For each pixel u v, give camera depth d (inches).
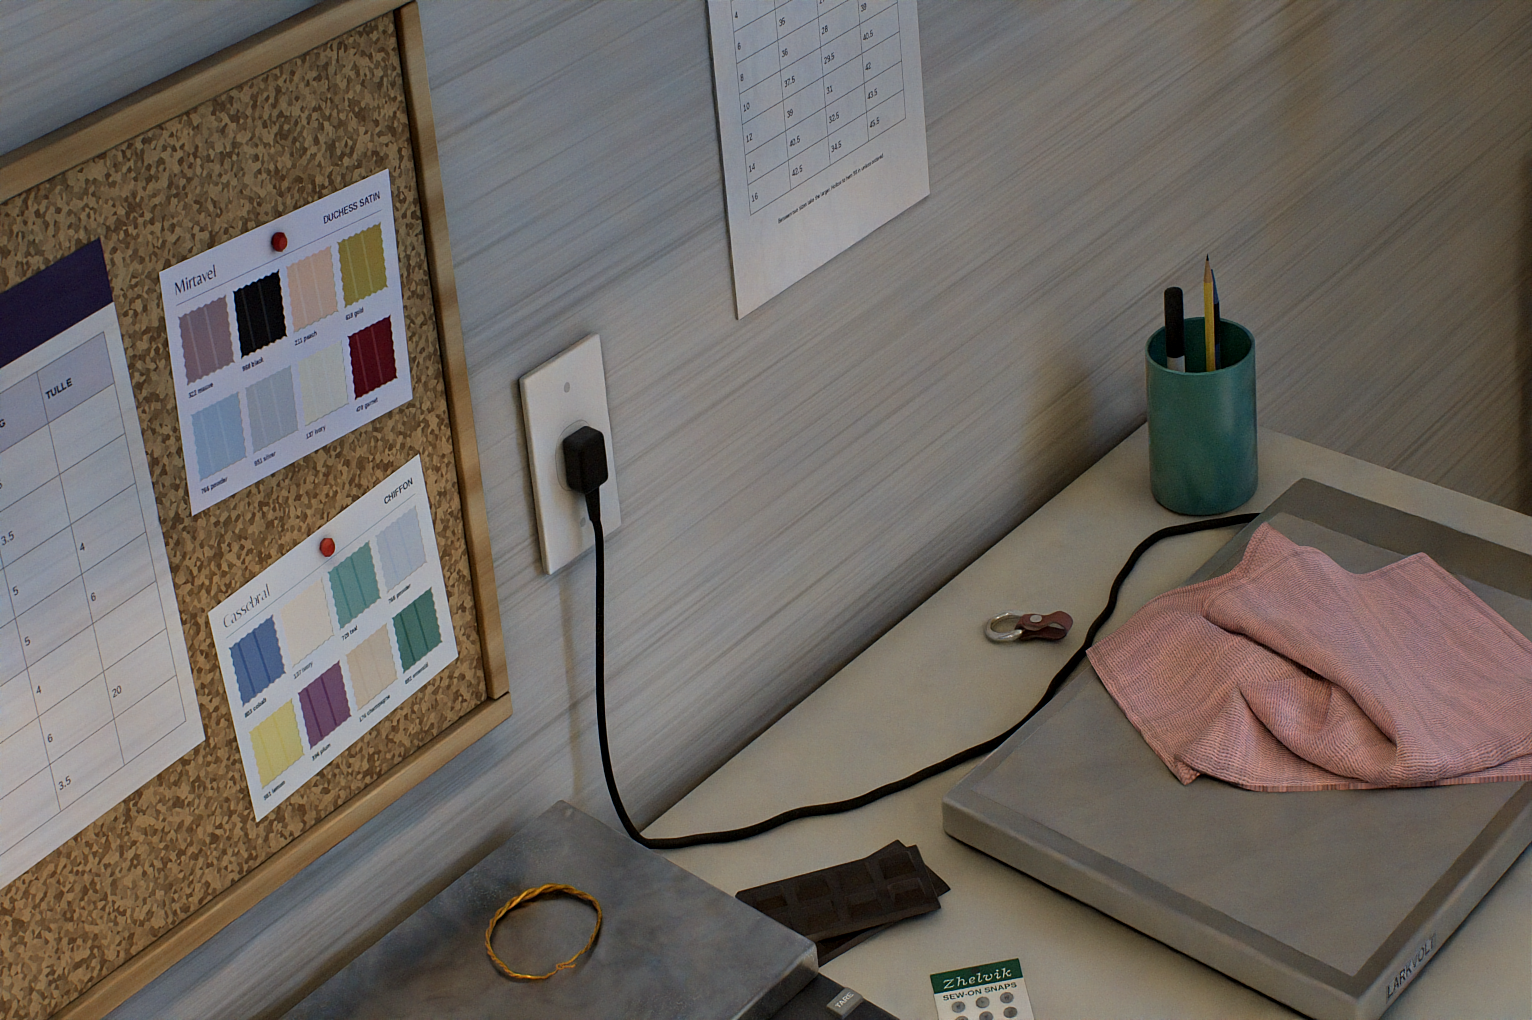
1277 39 92.09
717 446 74.38
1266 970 64.39
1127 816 69.52
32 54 56.18
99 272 57.79
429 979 64.79
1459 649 73.45
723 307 73.54
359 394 63.81
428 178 63.93
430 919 66.74
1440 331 104.64
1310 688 71.16
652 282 71.28
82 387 57.98
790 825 73.24
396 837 67.95
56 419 57.64
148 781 61.23
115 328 58.35
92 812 60.19
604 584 71.98
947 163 79.75
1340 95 95.86
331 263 62.47
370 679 65.68
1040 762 71.96
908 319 79.70
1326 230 96.81
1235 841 68.08
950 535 83.17
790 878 70.49
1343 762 69.06
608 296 70.15
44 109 56.63
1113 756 71.75
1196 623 73.94
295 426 62.54
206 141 59.28
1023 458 85.34
